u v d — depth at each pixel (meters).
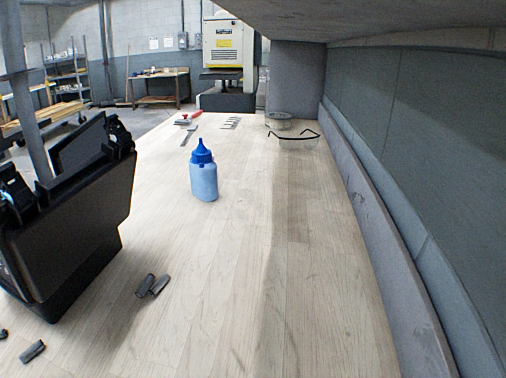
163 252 0.415
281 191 0.598
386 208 0.389
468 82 0.190
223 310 0.321
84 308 0.301
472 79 0.184
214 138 0.918
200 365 0.250
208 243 0.440
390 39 0.372
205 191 0.538
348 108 0.669
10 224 0.157
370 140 0.488
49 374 0.207
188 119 1.079
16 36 0.911
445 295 0.205
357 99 0.583
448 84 0.224
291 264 0.398
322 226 0.483
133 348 0.260
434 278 0.231
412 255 0.288
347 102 0.680
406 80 0.326
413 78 0.305
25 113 1.101
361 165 0.521
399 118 0.355
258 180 0.644
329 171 0.695
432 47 0.248
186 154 0.787
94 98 5.973
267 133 0.975
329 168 0.712
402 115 0.344
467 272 0.180
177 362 0.251
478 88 0.176
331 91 0.919
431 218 0.255
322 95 1.135
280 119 0.987
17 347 0.223
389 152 0.391
